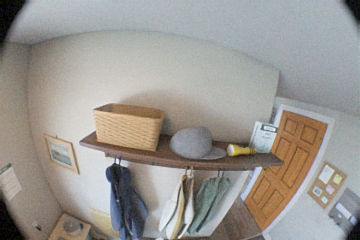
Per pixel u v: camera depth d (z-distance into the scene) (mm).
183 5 270
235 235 1356
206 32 434
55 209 647
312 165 959
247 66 575
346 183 429
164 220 674
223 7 245
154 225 863
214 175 741
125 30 464
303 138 1203
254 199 1873
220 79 583
